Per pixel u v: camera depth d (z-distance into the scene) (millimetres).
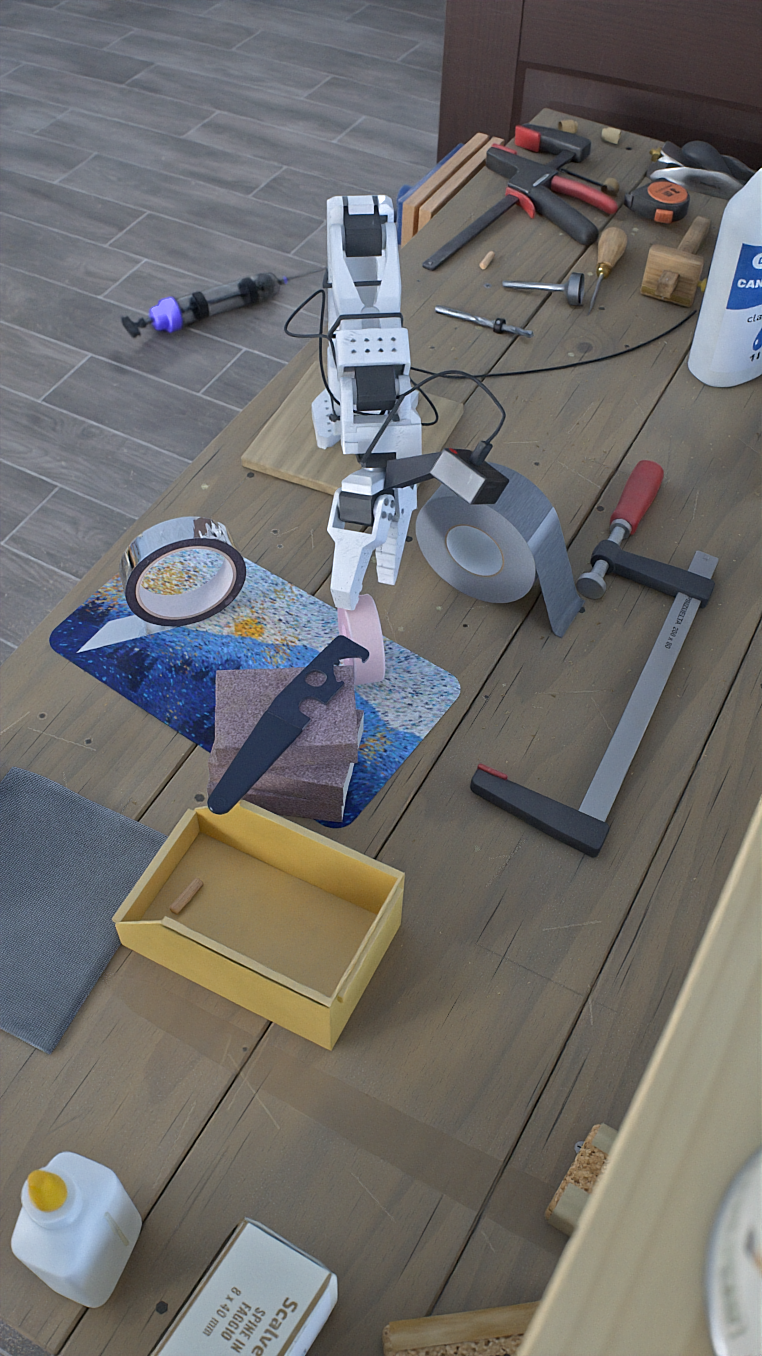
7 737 942
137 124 3163
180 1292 691
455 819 906
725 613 1042
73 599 1033
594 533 1098
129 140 3106
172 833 857
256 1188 732
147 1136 751
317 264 2744
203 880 865
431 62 3438
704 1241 287
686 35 1605
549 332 1287
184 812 904
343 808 901
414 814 908
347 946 836
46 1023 790
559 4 1631
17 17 3629
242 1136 753
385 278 924
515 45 1697
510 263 1369
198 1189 731
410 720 960
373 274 1003
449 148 1859
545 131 1518
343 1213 724
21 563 2138
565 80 1721
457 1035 800
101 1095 766
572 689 986
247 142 3103
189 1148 749
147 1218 719
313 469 1122
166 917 768
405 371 915
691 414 1208
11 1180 728
